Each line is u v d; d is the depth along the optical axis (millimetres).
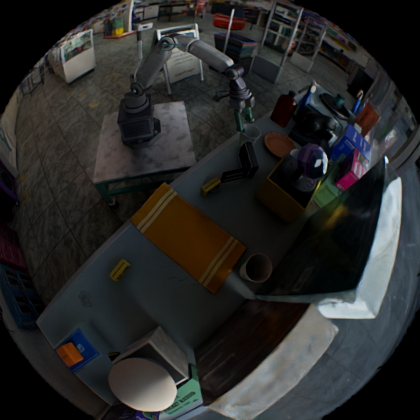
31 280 932
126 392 187
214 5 3670
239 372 233
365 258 213
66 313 491
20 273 817
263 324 336
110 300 540
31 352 407
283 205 627
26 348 379
